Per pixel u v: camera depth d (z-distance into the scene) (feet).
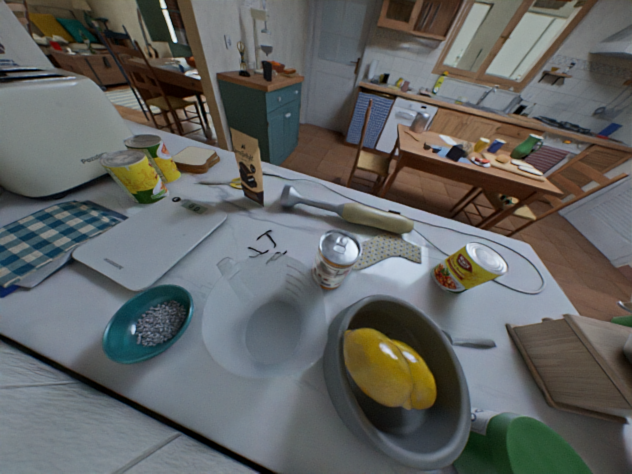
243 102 5.055
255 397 0.738
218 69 4.795
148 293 0.822
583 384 0.784
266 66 4.653
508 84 7.741
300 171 7.545
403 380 0.530
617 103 7.132
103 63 10.113
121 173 1.126
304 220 1.480
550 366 0.893
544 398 0.887
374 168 5.542
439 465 0.535
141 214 1.204
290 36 7.507
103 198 1.321
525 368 0.967
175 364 0.769
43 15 10.194
